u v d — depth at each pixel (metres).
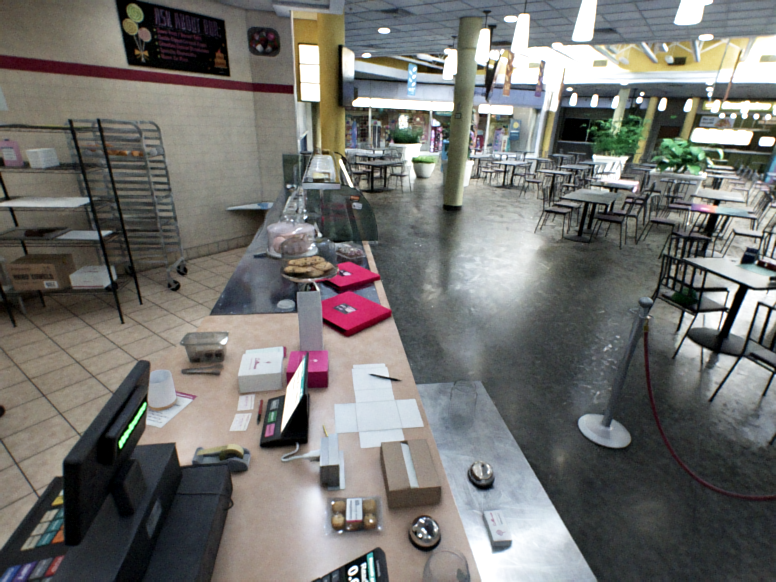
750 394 3.208
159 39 4.490
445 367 3.364
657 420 2.255
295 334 1.955
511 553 1.052
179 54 4.692
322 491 1.147
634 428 2.781
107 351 3.356
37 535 0.849
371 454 1.281
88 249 4.503
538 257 6.281
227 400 1.488
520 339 3.860
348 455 1.273
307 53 6.528
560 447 2.585
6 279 3.844
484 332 3.956
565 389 3.158
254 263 2.825
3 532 1.915
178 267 4.905
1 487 2.136
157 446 0.984
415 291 4.821
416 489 1.094
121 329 3.695
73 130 3.110
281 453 1.269
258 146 5.846
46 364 3.152
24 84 3.738
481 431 1.463
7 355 3.239
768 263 3.800
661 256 6.635
